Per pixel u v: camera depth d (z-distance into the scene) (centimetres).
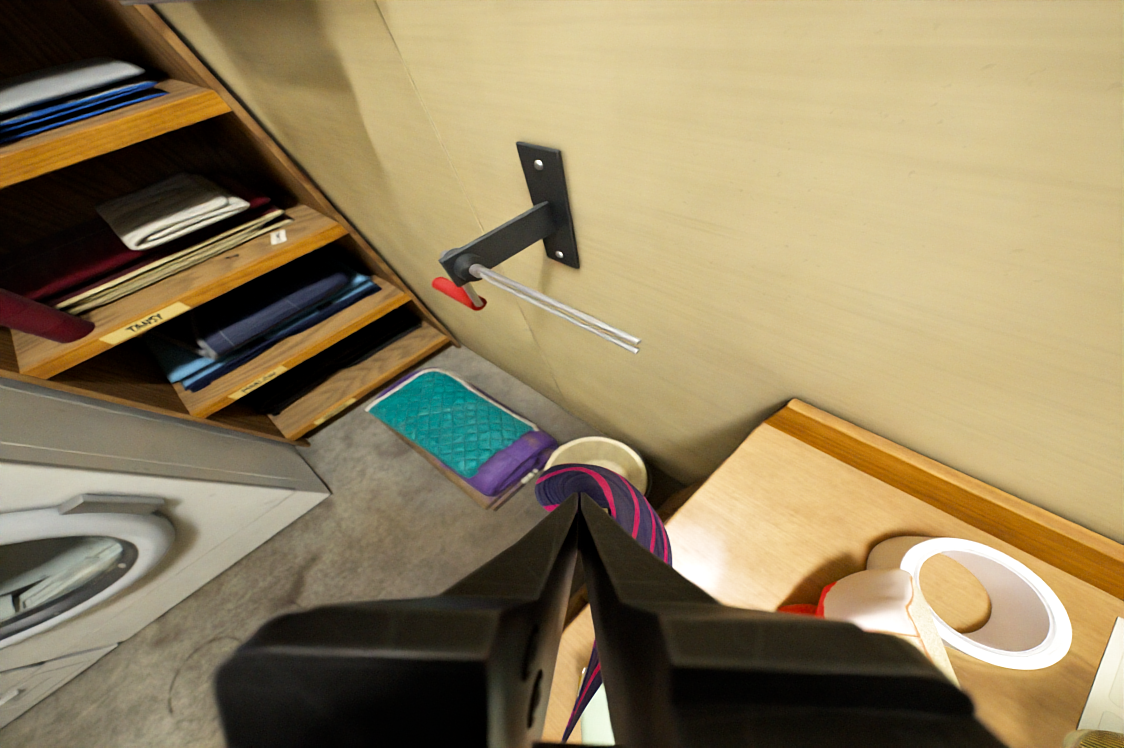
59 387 75.1
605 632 6.9
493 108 28.5
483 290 70.8
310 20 33.6
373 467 126.7
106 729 91.8
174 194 83.5
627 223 30.0
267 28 39.5
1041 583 26.6
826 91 15.6
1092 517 25.6
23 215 87.4
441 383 116.3
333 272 107.3
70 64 70.9
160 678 97.0
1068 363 18.5
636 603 5.4
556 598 7.4
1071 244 14.8
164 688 95.5
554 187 31.1
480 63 25.7
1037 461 24.6
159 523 78.9
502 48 23.6
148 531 76.9
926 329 21.6
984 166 14.5
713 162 21.2
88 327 74.7
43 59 75.8
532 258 46.2
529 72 23.8
